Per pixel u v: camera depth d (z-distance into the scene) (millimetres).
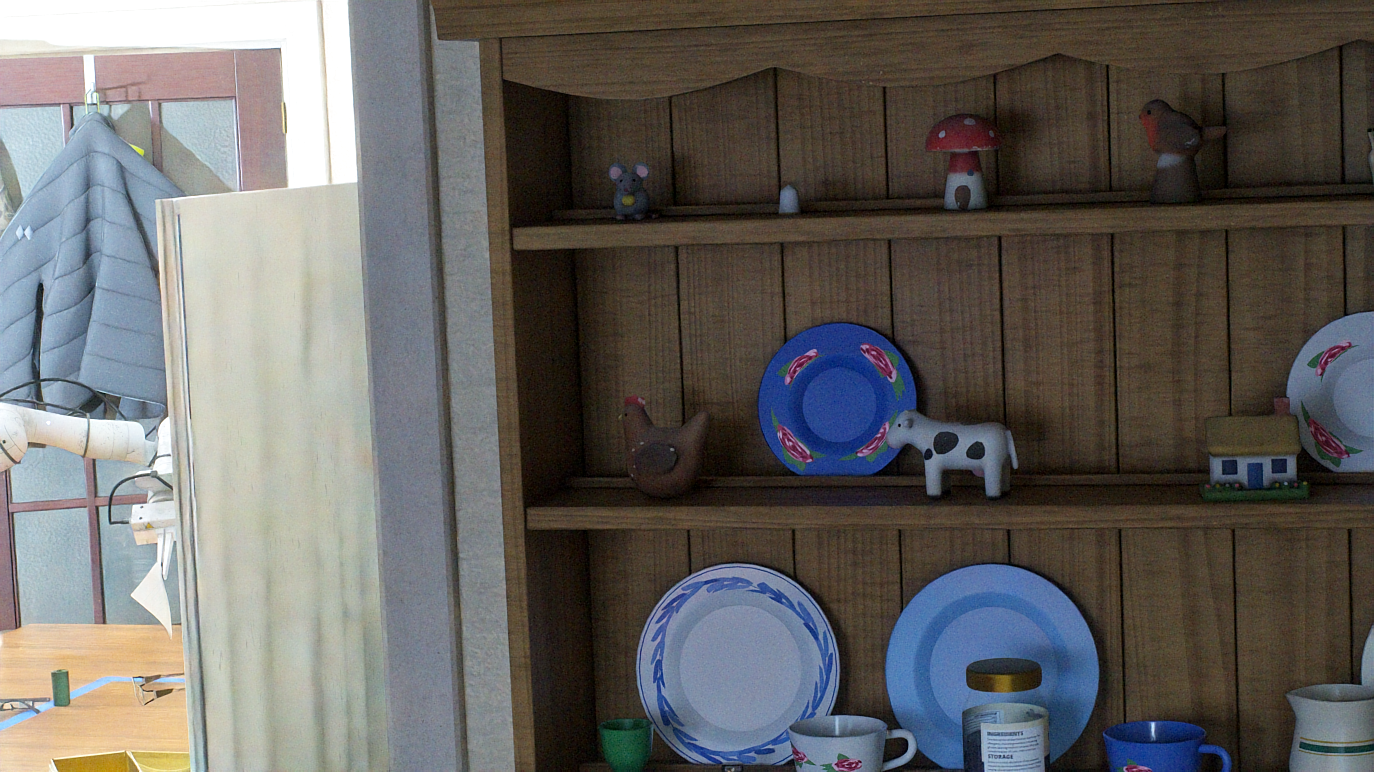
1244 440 2223
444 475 2567
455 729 2590
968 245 2400
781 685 2470
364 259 2570
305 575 3783
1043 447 2403
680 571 2502
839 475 2413
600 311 2494
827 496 2340
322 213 3857
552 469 2429
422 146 2534
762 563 2481
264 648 3652
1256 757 2384
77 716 4727
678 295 2476
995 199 2332
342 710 3899
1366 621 2347
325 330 3861
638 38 2280
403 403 2570
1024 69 2371
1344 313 2325
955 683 2429
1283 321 2337
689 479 2353
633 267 2482
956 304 2409
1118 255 2368
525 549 2354
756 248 2450
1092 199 2310
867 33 2229
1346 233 2316
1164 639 2393
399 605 2599
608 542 2516
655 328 2483
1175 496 2255
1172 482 2319
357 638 3961
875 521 2274
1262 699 2377
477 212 2550
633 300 2485
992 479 2274
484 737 2606
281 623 3736
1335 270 2322
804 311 2445
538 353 2395
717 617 2490
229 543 3585
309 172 6782
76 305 6557
